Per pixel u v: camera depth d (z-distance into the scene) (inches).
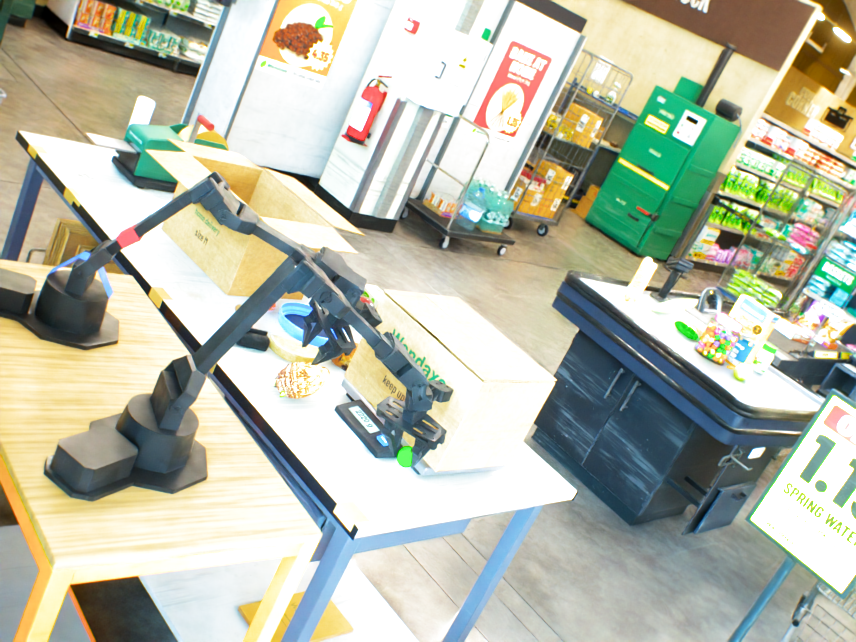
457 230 279.11
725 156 414.76
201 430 68.40
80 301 70.82
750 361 164.49
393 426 72.62
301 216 102.23
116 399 67.04
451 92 247.08
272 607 65.05
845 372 217.28
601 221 422.55
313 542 63.70
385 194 256.69
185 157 97.40
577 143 340.54
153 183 110.84
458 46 239.75
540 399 82.02
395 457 79.54
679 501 175.45
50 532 52.40
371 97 243.69
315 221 100.75
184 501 60.19
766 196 459.53
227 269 94.17
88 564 52.11
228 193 71.55
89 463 55.83
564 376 177.17
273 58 237.54
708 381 145.50
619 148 451.17
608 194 420.77
